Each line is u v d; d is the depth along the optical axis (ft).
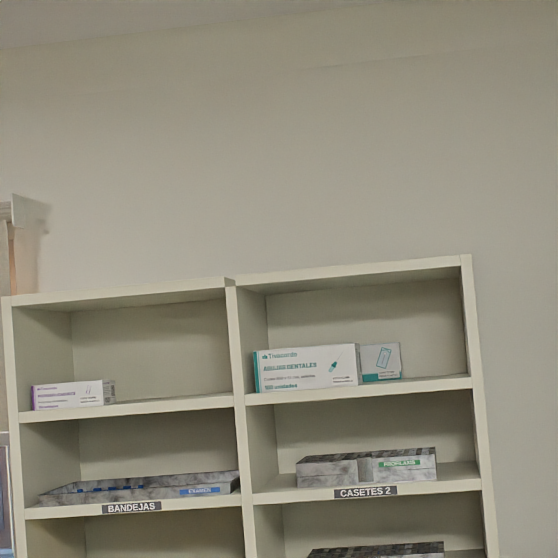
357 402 6.322
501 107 6.345
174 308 6.498
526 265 6.271
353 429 6.316
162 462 6.450
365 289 6.357
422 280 6.286
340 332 6.360
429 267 5.422
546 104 6.312
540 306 6.246
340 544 6.285
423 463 5.464
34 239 6.666
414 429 6.270
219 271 6.503
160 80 6.620
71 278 6.620
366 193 6.417
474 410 5.379
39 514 5.604
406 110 6.416
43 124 6.704
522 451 6.209
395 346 6.094
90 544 6.476
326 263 6.422
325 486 5.520
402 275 5.756
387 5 6.267
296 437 6.356
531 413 6.216
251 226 6.495
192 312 6.482
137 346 6.513
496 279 6.288
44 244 6.655
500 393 6.245
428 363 6.283
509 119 6.335
